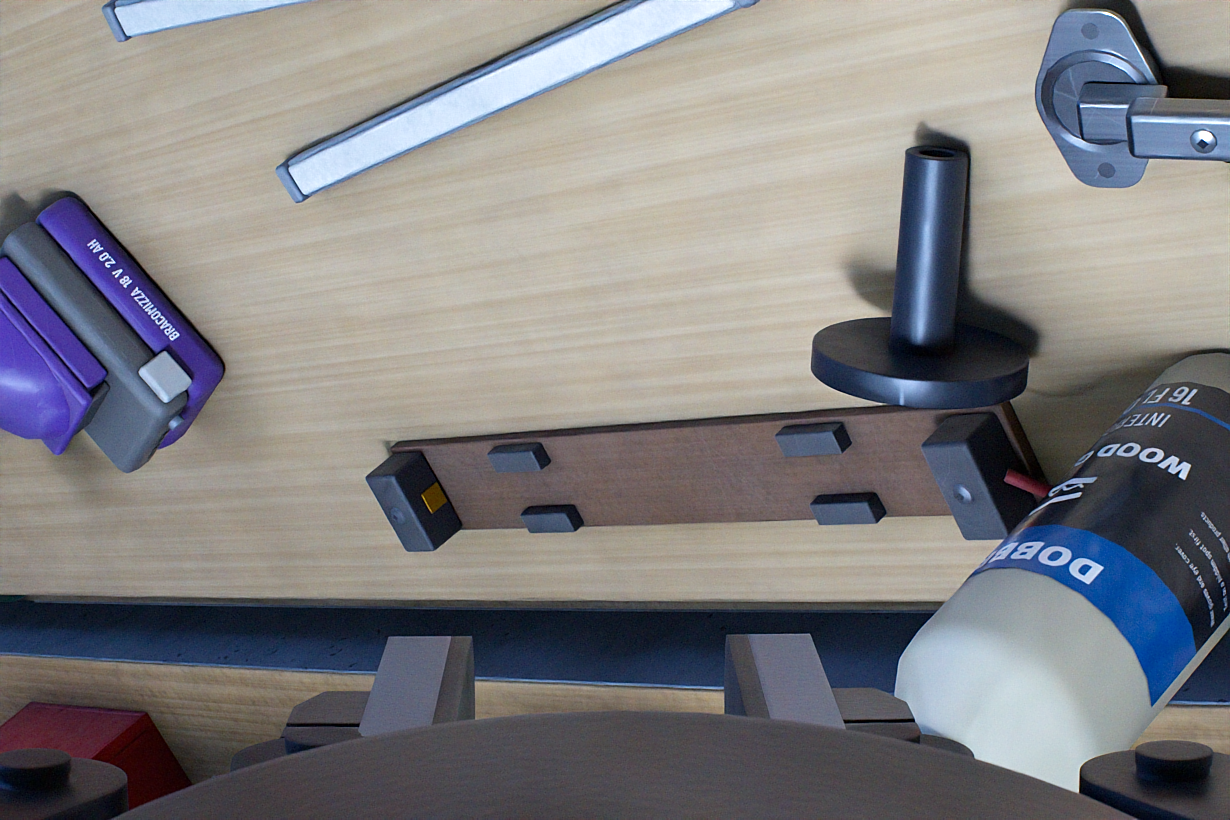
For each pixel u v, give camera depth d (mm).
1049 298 846
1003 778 80
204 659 1370
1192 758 163
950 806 75
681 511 1033
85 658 1463
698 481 1014
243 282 1161
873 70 840
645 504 1046
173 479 1310
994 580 740
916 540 959
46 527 1443
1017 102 807
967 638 721
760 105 884
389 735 81
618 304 995
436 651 206
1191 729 886
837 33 841
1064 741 712
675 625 1136
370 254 1084
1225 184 771
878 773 77
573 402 1050
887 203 870
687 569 1063
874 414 926
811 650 205
